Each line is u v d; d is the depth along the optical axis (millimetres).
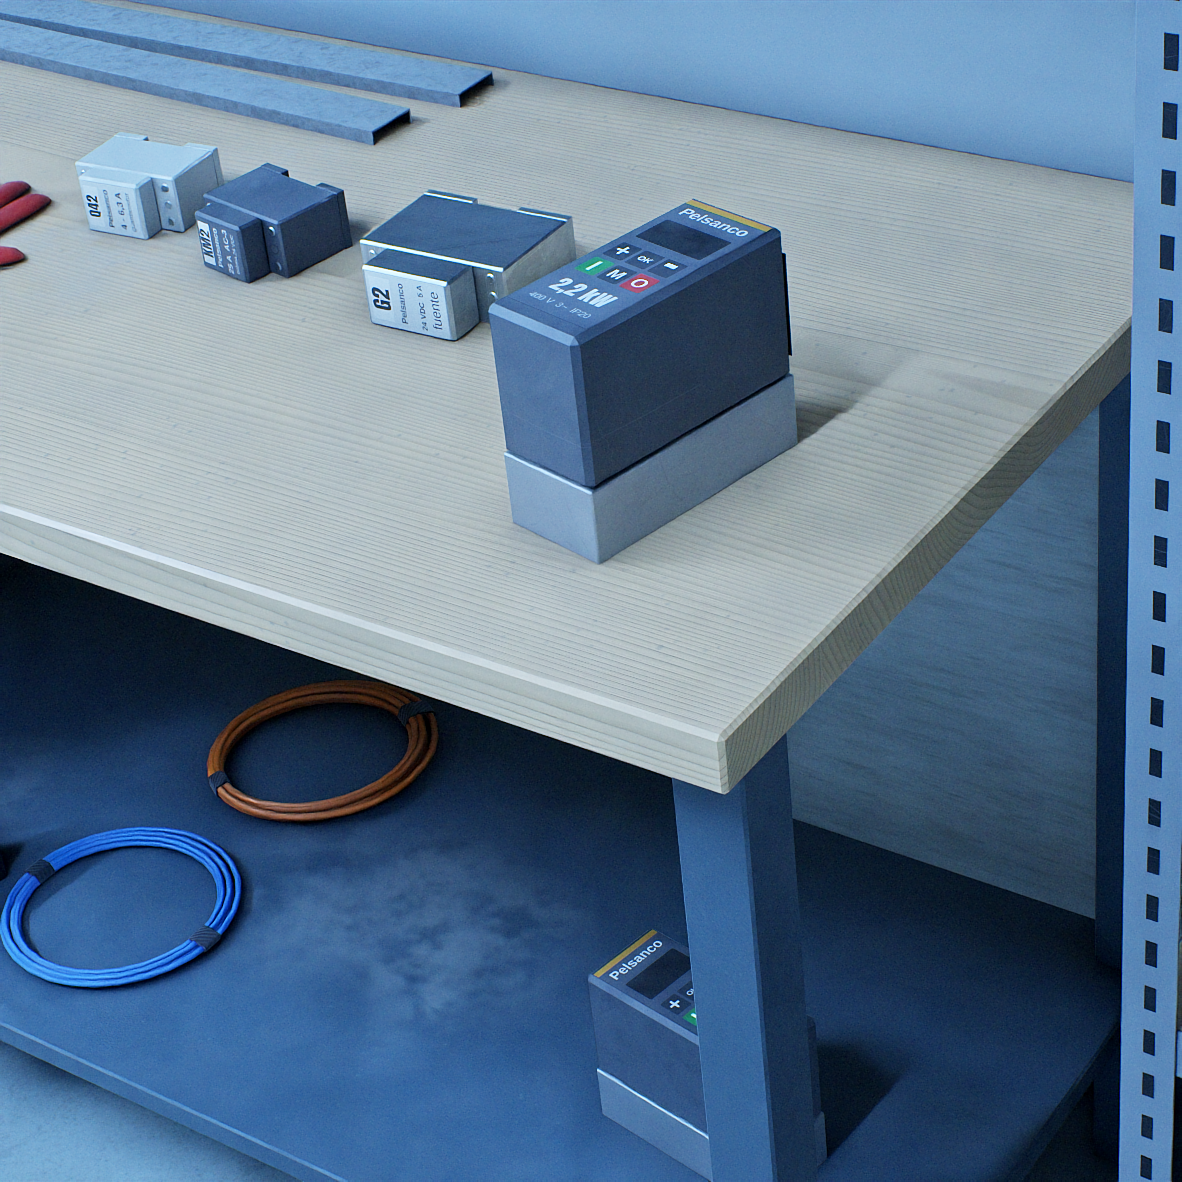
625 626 1518
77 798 2567
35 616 2838
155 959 2342
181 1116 2214
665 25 2079
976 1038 2182
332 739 2606
